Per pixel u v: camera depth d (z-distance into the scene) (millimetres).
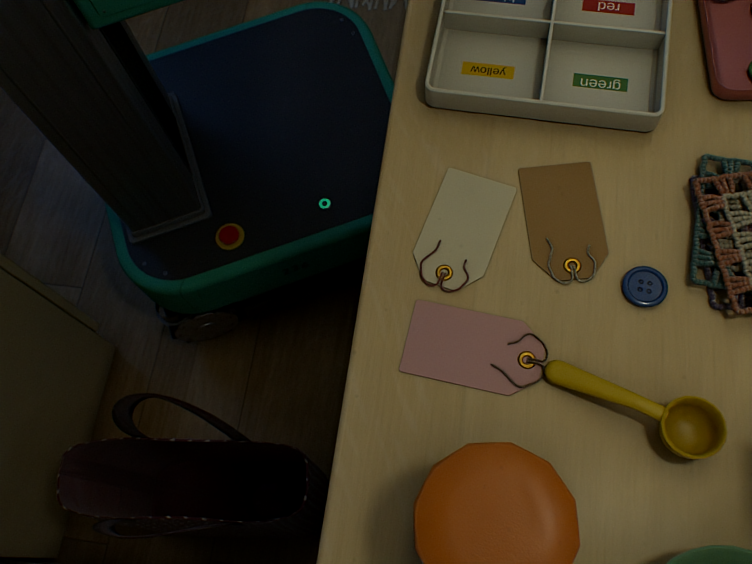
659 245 497
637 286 484
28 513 1186
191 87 1312
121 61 947
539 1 576
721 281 474
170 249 1198
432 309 492
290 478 1303
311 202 1208
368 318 495
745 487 437
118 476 1179
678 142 524
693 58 549
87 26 825
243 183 1232
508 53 560
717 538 428
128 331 1436
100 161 1006
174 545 1282
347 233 1187
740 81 534
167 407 1374
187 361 1404
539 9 573
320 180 1222
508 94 547
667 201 508
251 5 1709
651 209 507
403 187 529
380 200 527
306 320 1415
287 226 1196
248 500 1295
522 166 527
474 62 559
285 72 1308
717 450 424
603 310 484
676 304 481
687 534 430
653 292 482
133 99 945
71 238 1522
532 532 359
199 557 1272
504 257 503
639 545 430
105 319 1449
